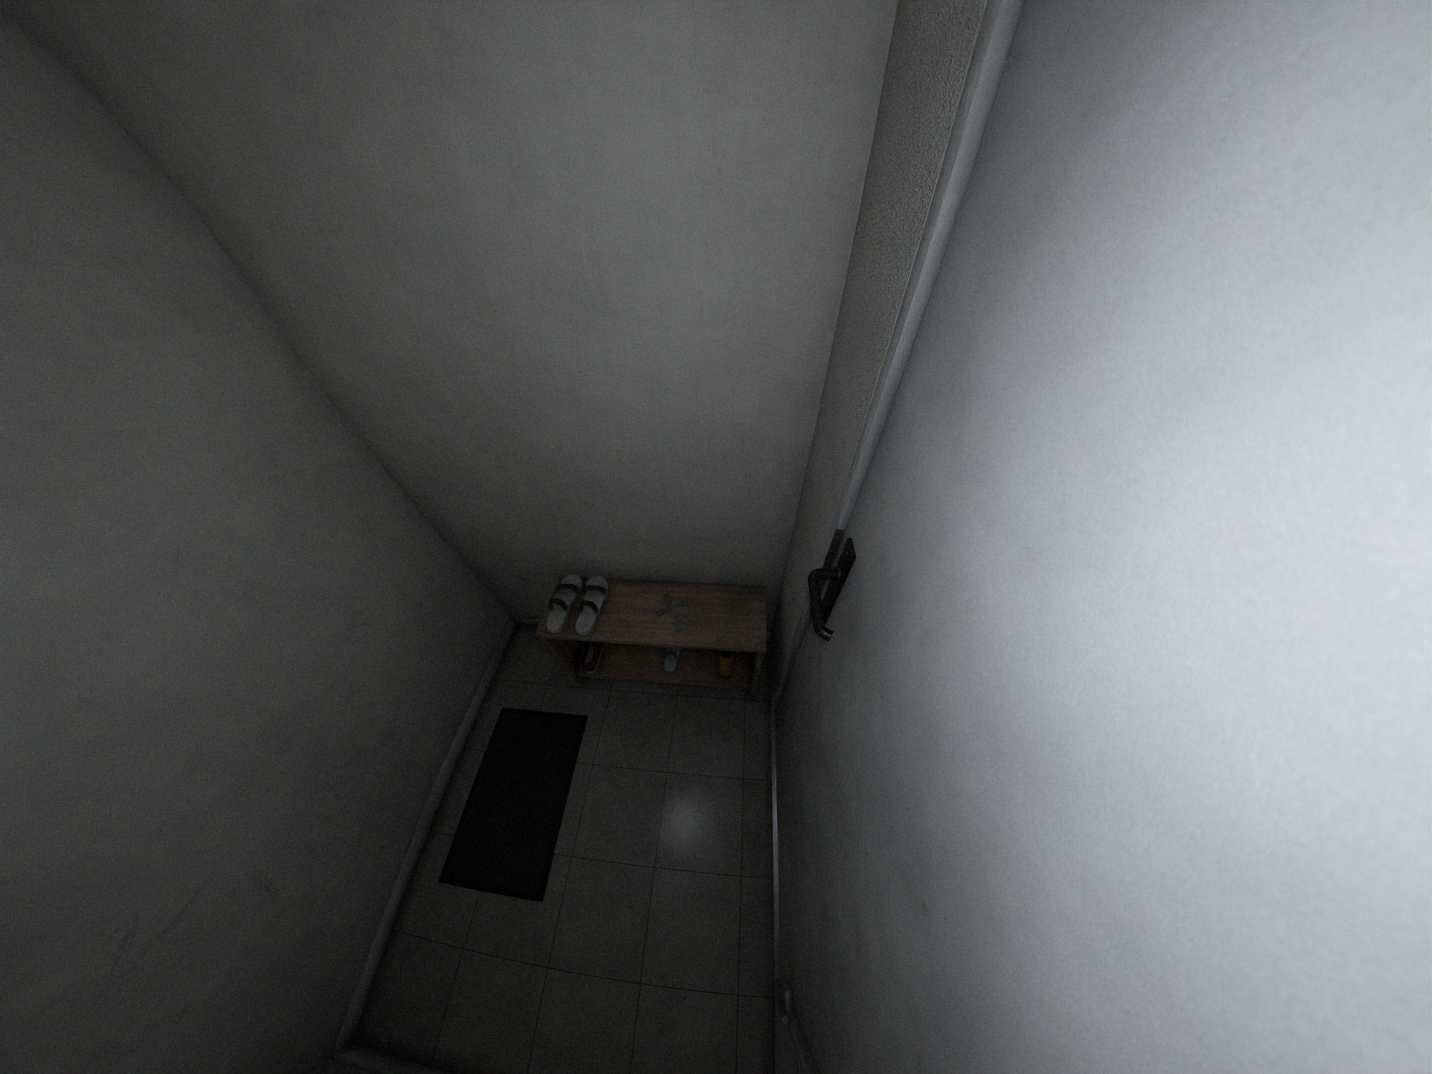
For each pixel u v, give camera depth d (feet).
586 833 3.935
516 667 5.264
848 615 1.914
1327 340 0.284
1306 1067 0.274
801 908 2.499
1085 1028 0.466
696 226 1.833
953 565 0.992
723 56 1.316
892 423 1.440
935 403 1.110
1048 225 0.642
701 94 1.421
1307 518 0.304
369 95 1.375
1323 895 0.271
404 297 2.144
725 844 3.869
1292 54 0.300
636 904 3.518
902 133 1.196
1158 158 0.422
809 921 2.246
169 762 1.750
